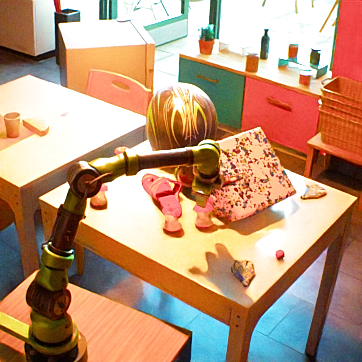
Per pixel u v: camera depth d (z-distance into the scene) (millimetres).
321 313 2228
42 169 2070
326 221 1864
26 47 5144
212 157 1465
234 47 4182
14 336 1516
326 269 2132
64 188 1969
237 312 1545
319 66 3727
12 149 2189
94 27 3211
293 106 3634
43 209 1927
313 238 1783
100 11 4947
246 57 3759
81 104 2560
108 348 1594
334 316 2561
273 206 1927
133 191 1971
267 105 3750
